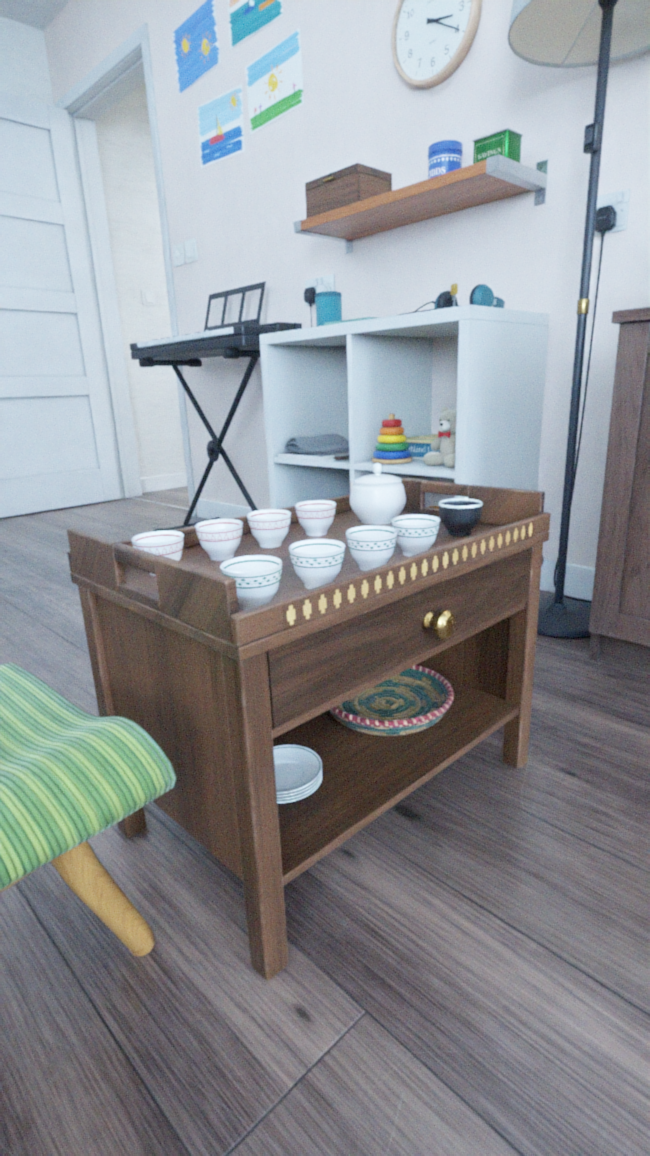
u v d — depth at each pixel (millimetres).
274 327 2126
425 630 732
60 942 709
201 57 2362
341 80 1940
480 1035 590
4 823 438
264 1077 561
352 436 1737
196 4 2318
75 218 3272
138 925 677
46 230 3194
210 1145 512
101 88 2948
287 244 2269
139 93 3521
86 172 3309
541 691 1239
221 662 579
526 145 1587
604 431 1613
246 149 2307
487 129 1649
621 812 885
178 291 2827
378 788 779
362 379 1717
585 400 1606
